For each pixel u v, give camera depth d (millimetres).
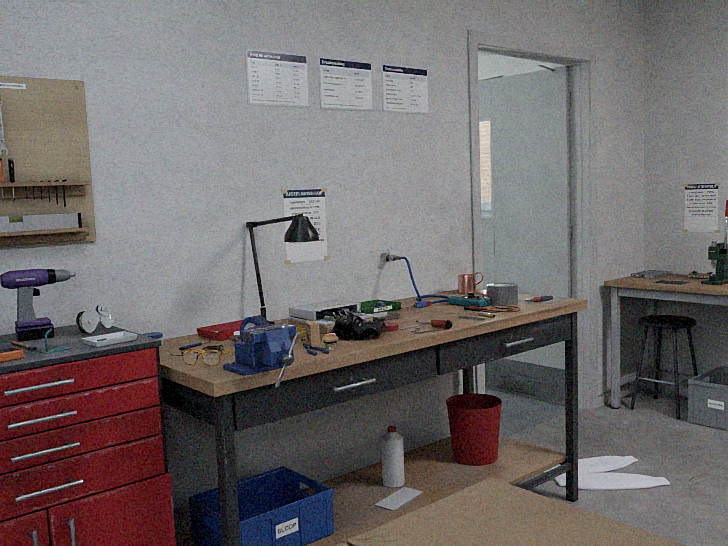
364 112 3171
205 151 2687
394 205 3319
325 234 3071
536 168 4553
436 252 3516
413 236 3409
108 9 2423
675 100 4532
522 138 4610
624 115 4546
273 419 2123
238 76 2758
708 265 4480
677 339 4682
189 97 2632
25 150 2267
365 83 3161
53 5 2308
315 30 2976
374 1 3171
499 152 4760
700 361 4580
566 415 3164
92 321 2226
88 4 2379
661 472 3469
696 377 4174
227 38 2718
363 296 3230
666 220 4658
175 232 2628
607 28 4367
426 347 2521
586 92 4281
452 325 2644
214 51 2686
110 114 2449
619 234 4589
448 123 3518
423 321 2690
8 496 1818
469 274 3483
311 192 3011
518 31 3822
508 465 3118
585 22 4214
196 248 2687
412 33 3329
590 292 4405
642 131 4699
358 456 3267
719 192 4383
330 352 2275
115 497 2000
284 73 2887
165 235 2604
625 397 4710
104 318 2284
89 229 2352
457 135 3564
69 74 2354
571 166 4411
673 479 3381
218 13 2687
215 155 2715
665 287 4114
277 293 2932
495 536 634
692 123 4465
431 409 3559
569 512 674
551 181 4479
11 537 1828
